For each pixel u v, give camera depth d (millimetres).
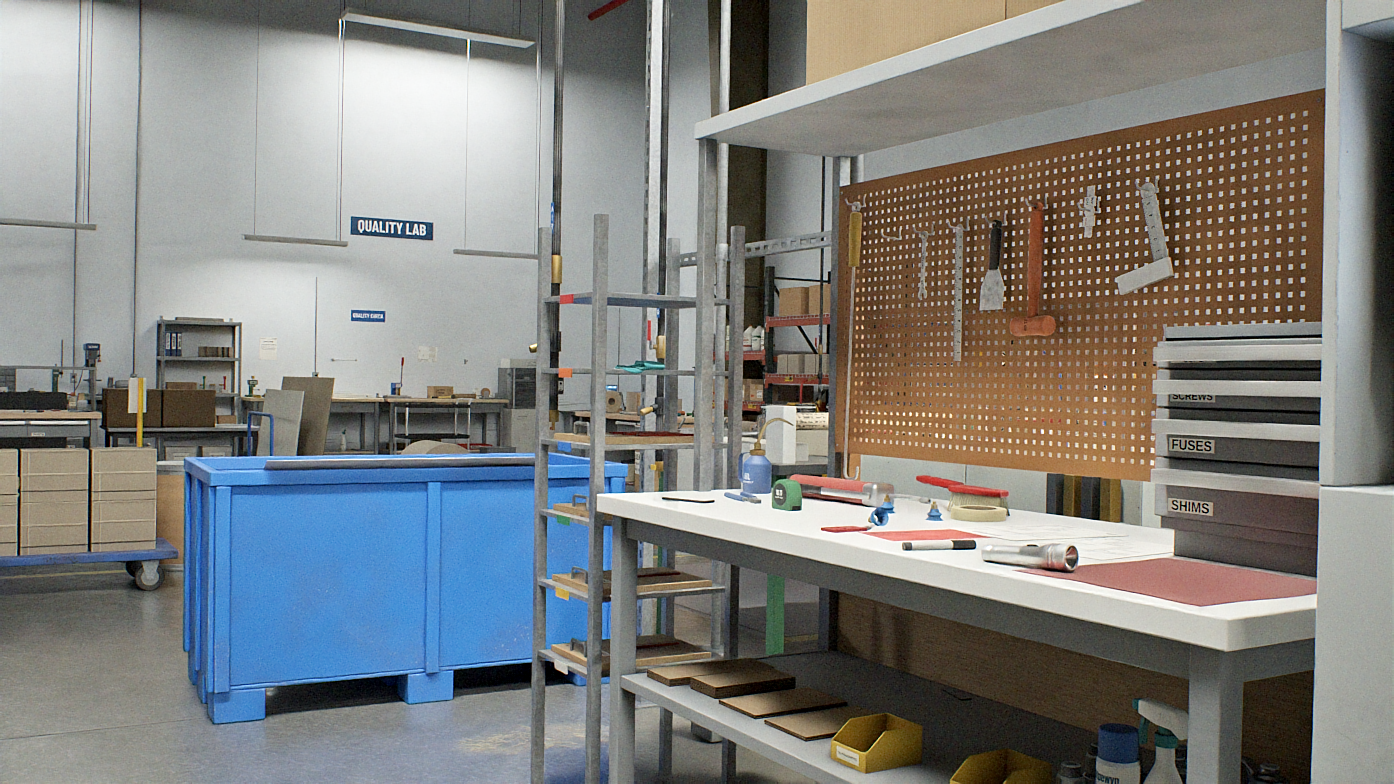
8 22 13918
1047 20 2223
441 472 4535
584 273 17596
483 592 4639
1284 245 2295
